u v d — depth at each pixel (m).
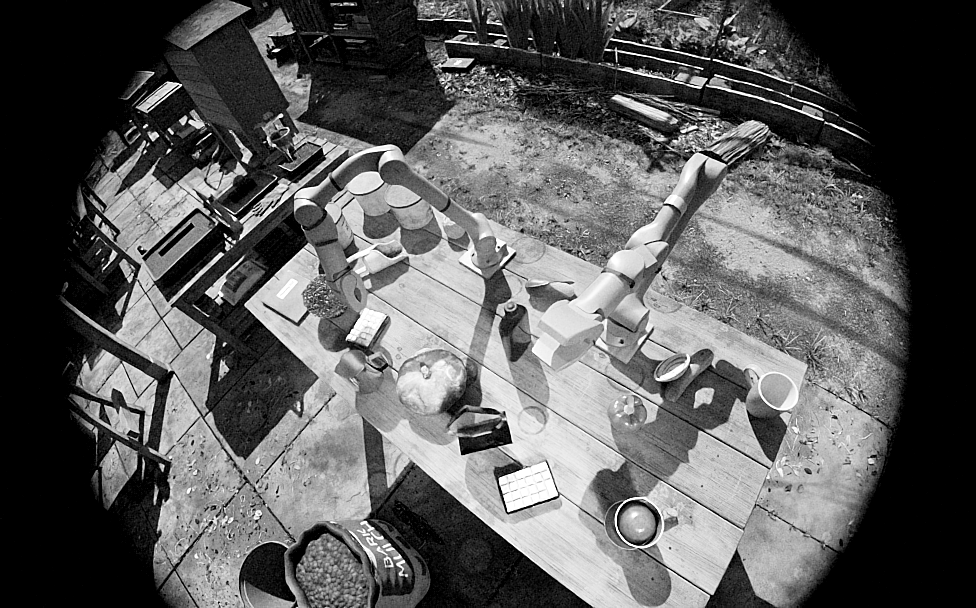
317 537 1.154
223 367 2.149
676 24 3.195
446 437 0.926
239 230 1.802
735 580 1.226
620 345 0.952
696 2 3.845
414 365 0.933
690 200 0.714
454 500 1.565
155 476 1.837
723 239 2.026
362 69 4.031
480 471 0.870
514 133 2.863
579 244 2.176
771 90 2.409
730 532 0.711
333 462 1.737
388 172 0.821
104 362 2.380
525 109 3.022
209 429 1.946
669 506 0.762
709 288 1.881
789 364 0.866
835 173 2.153
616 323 0.926
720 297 1.844
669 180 2.330
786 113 2.316
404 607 1.211
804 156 2.216
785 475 1.376
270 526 1.619
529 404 0.934
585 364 0.969
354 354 0.998
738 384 0.868
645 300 1.031
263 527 1.620
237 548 1.582
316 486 1.688
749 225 2.044
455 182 2.645
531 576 1.369
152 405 2.095
